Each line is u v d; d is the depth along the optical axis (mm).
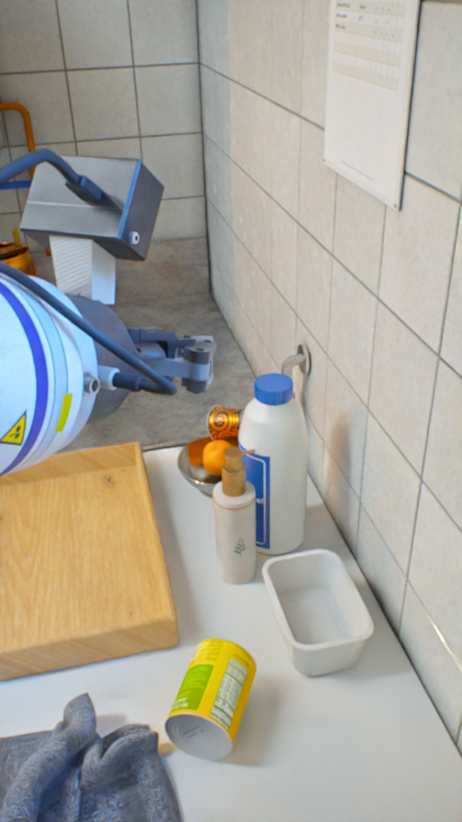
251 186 1308
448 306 658
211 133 1594
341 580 913
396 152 704
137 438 1302
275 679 851
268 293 1298
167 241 1788
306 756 767
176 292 1861
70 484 1176
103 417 399
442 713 802
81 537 1064
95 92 1594
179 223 1790
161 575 936
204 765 762
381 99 720
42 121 1600
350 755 767
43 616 935
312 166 968
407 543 831
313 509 1117
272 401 916
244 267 1459
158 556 964
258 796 731
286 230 1130
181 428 1326
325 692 834
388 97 704
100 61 1565
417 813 712
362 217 825
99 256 387
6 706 830
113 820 710
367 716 806
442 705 799
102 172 378
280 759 765
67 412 324
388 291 784
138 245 384
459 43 579
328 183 917
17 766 762
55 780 736
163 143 1683
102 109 1615
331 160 880
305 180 1005
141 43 1565
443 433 703
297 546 1036
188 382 414
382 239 782
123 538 1060
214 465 1134
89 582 985
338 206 894
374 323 836
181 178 1734
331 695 831
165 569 942
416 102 662
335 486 1071
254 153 1255
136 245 382
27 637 906
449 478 704
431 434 729
